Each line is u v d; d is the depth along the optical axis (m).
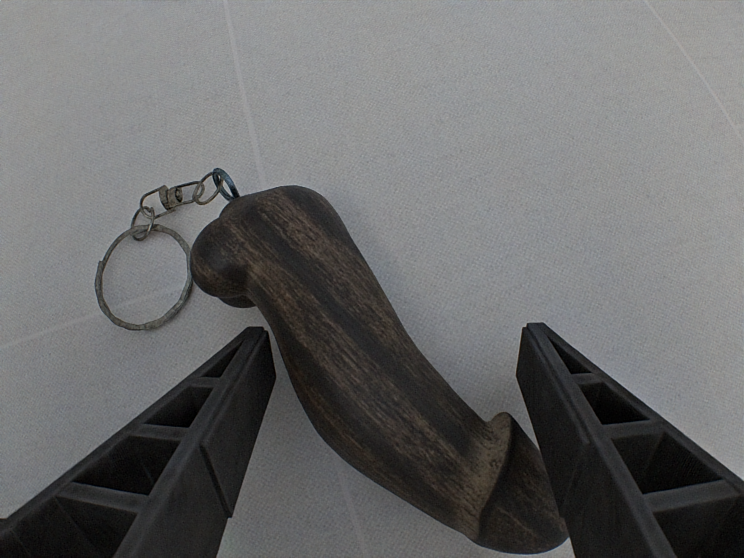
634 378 0.104
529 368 0.089
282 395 0.107
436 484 0.078
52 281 0.118
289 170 0.124
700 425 0.099
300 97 0.131
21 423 0.106
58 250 0.121
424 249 0.116
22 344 0.113
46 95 0.140
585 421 0.062
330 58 0.135
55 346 0.112
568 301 0.110
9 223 0.125
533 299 0.111
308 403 0.085
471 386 0.106
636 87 0.129
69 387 0.109
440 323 0.110
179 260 0.118
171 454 0.064
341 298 0.087
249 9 0.144
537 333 0.090
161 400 0.071
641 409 0.063
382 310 0.090
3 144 0.135
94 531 0.052
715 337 0.105
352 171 0.123
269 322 0.094
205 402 0.071
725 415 0.099
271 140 0.127
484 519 0.075
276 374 0.108
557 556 0.093
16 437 0.105
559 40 0.135
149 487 0.067
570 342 0.107
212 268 0.090
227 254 0.090
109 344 0.112
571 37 0.135
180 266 0.117
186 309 0.114
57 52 0.147
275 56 0.137
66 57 0.145
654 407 0.101
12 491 0.101
